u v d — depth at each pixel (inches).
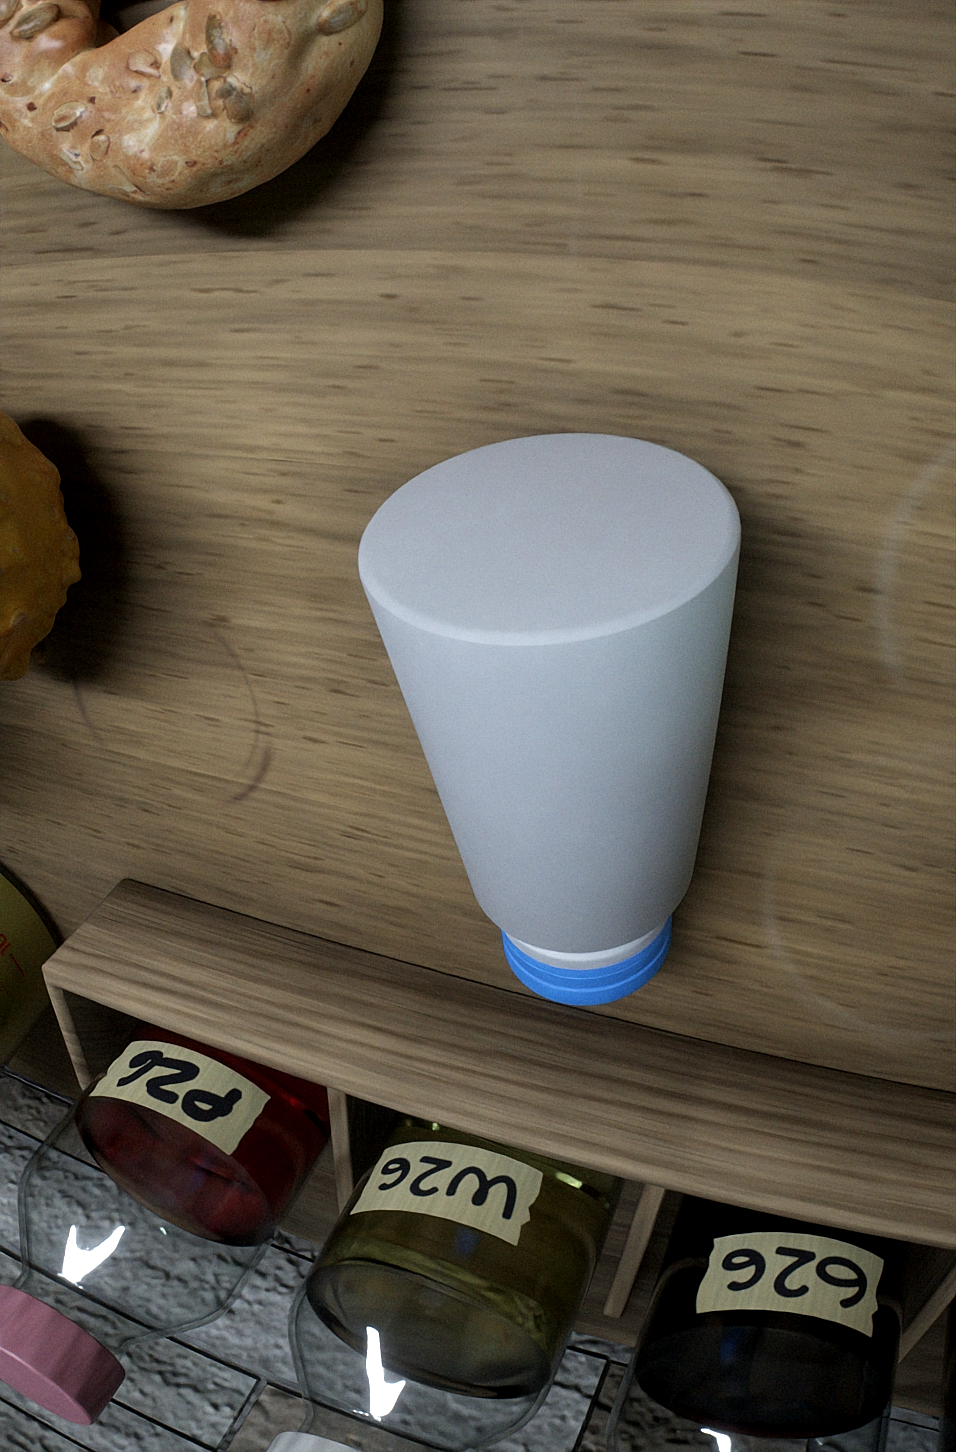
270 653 9.90
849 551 6.89
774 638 7.51
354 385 8.11
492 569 6.03
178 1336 13.73
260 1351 13.33
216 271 8.12
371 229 7.36
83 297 8.82
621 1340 10.27
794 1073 9.22
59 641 11.19
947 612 6.71
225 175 6.70
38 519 8.65
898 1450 10.52
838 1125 8.60
